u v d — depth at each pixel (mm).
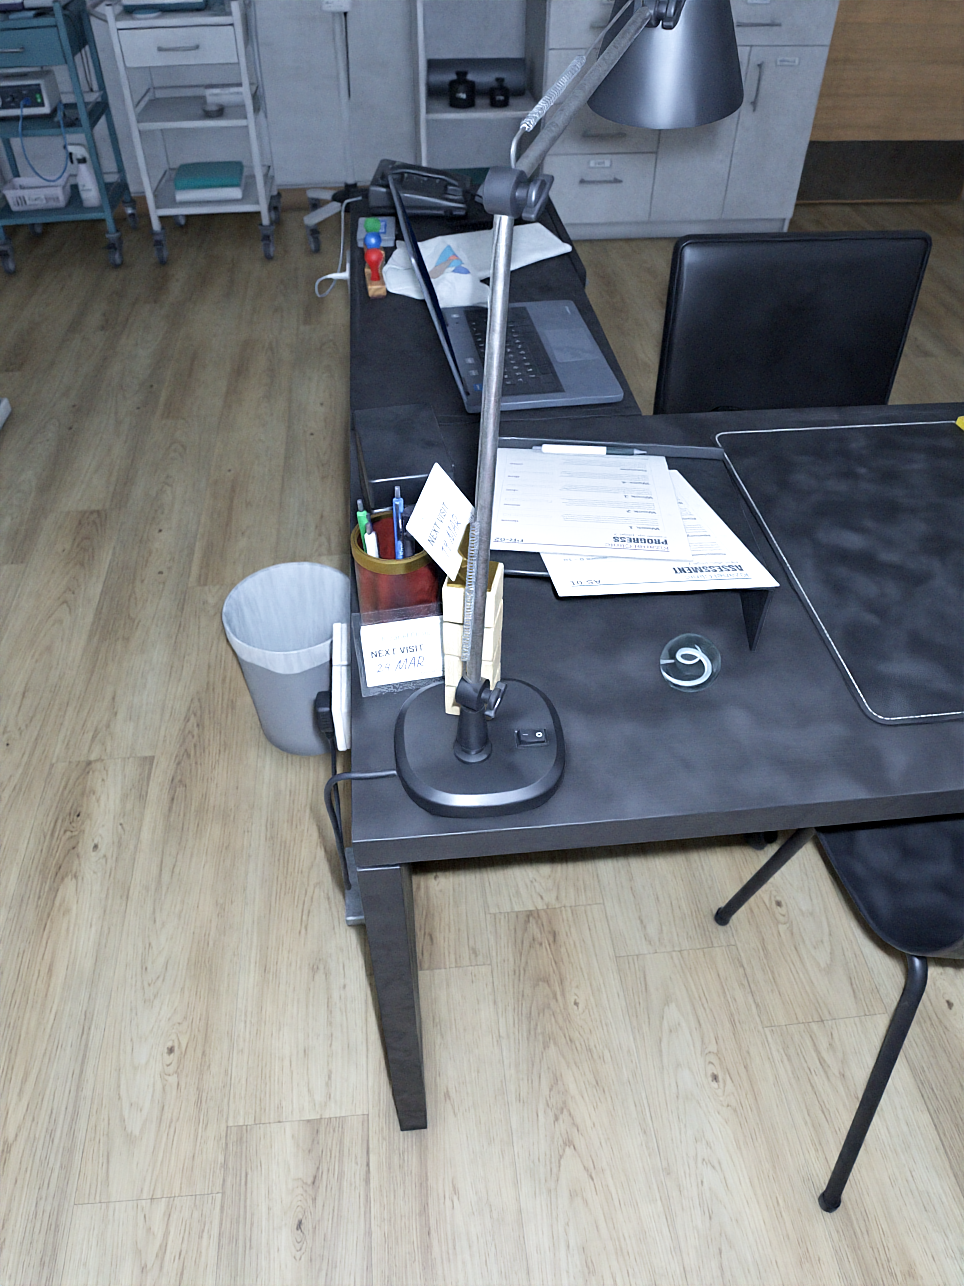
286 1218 1177
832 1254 1142
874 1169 1214
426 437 1006
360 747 816
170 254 3573
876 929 963
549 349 1345
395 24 3490
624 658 897
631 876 1550
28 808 1652
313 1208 1186
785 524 1050
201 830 1619
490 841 763
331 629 1766
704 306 1378
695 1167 1220
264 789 1684
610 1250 1149
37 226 3710
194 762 1730
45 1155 1229
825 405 1505
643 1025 1364
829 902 1511
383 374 1319
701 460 1123
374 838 747
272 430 2598
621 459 1115
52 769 1718
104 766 1723
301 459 2487
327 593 1709
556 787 770
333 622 1751
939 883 1029
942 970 1421
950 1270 1125
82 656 1938
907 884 1023
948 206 3999
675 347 1423
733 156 3441
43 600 2070
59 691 1864
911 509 1072
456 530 694
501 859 1575
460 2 3436
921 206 3993
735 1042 1344
